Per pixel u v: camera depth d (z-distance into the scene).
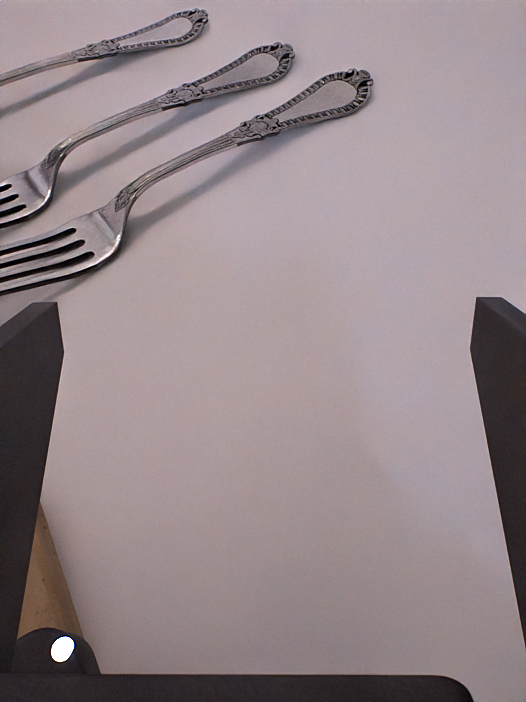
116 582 0.159
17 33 0.326
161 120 0.265
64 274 0.215
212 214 0.228
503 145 0.225
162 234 0.226
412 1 0.286
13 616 0.087
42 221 0.240
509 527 0.091
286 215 0.222
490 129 0.231
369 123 0.243
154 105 0.254
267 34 0.289
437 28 0.272
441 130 0.235
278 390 0.183
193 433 0.179
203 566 0.157
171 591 0.155
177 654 0.147
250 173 0.237
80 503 0.172
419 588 0.147
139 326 0.204
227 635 0.148
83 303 0.213
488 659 0.137
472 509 0.155
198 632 0.149
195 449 0.176
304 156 0.238
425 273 0.198
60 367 0.107
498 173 0.218
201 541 0.161
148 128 0.263
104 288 0.216
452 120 0.237
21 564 0.090
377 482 0.163
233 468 0.171
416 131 0.236
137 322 0.205
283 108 0.248
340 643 0.143
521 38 0.259
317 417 0.176
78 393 0.193
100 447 0.181
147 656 0.148
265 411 0.179
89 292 0.216
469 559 0.149
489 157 0.223
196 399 0.185
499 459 0.095
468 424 0.168
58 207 0.243
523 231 0.202
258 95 0.264
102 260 0.219
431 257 0.202
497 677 0.135
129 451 0.179
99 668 0.148
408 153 0.230
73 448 0.182
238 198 0.231
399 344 0.185
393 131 0.238
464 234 0.205
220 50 0.288
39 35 0.322
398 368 0.181
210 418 0.181
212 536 0.161
